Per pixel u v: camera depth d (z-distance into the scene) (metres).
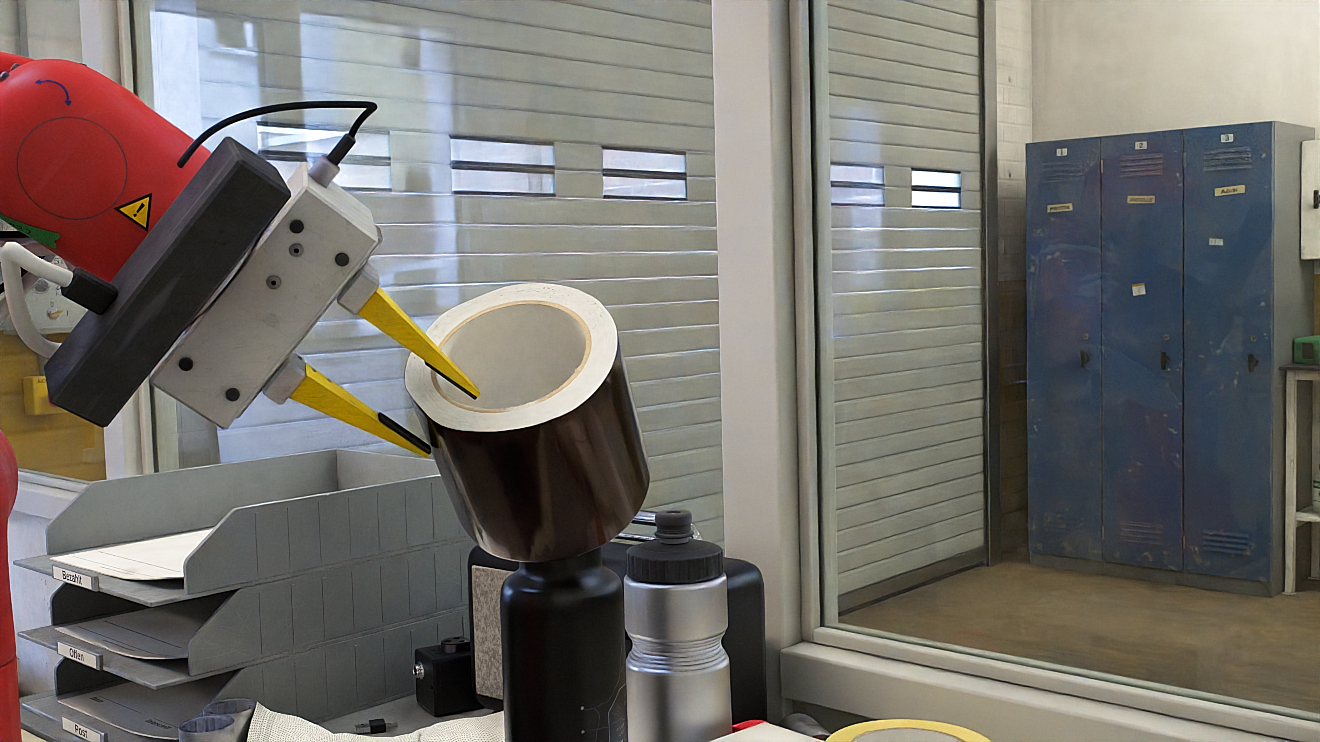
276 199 0.527
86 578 1.088
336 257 0.604
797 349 1.079
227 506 1.344
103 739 1.089
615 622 0.781
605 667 0.774
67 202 0.561
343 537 1.150
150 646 1.135
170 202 0.576
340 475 1.434
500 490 0.664
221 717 1.017
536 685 0.767
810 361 1.077
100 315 0.533
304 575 1.122
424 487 1.213
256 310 0.605
